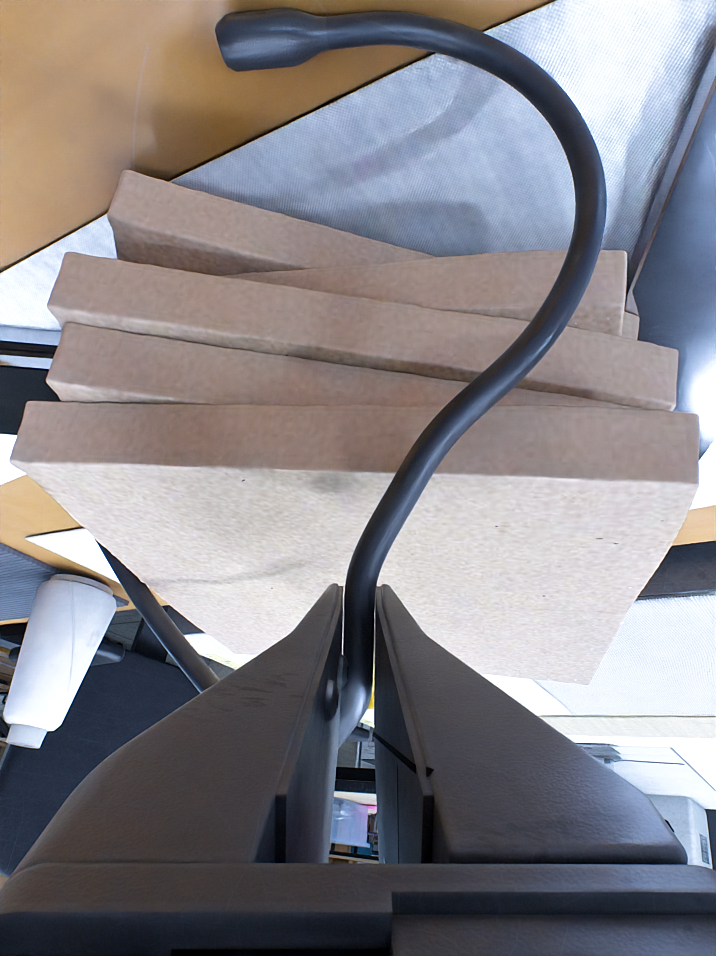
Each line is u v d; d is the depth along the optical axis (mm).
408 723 76
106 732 1301
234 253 162
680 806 930
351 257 167
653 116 151
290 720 75
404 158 168
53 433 142
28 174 188
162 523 159
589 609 173
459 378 146
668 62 141
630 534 135
